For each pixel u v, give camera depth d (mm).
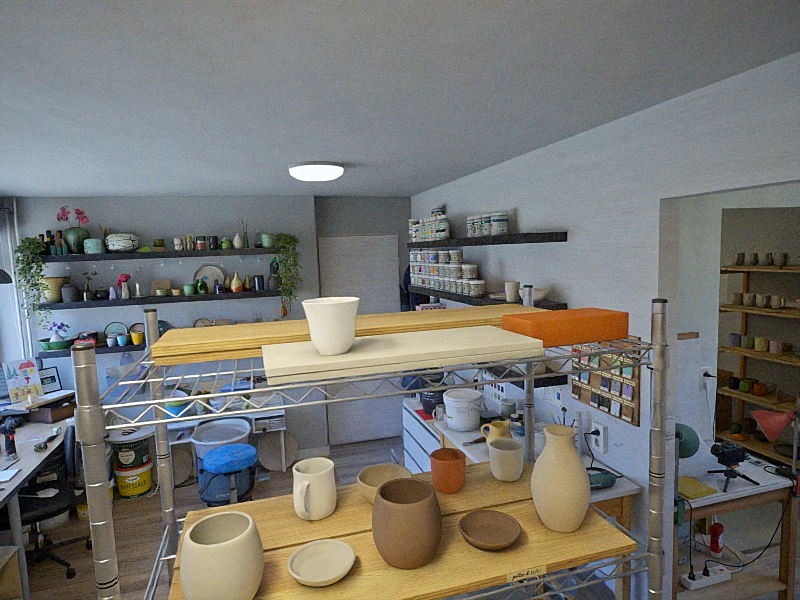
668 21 1192
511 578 832
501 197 3147
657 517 884
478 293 3060
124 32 1138
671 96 1818
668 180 1892
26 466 2886
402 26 1163
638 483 2152
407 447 3771
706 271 2732
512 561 860
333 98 1686
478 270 3539
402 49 1297
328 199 4683
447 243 3376
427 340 853
